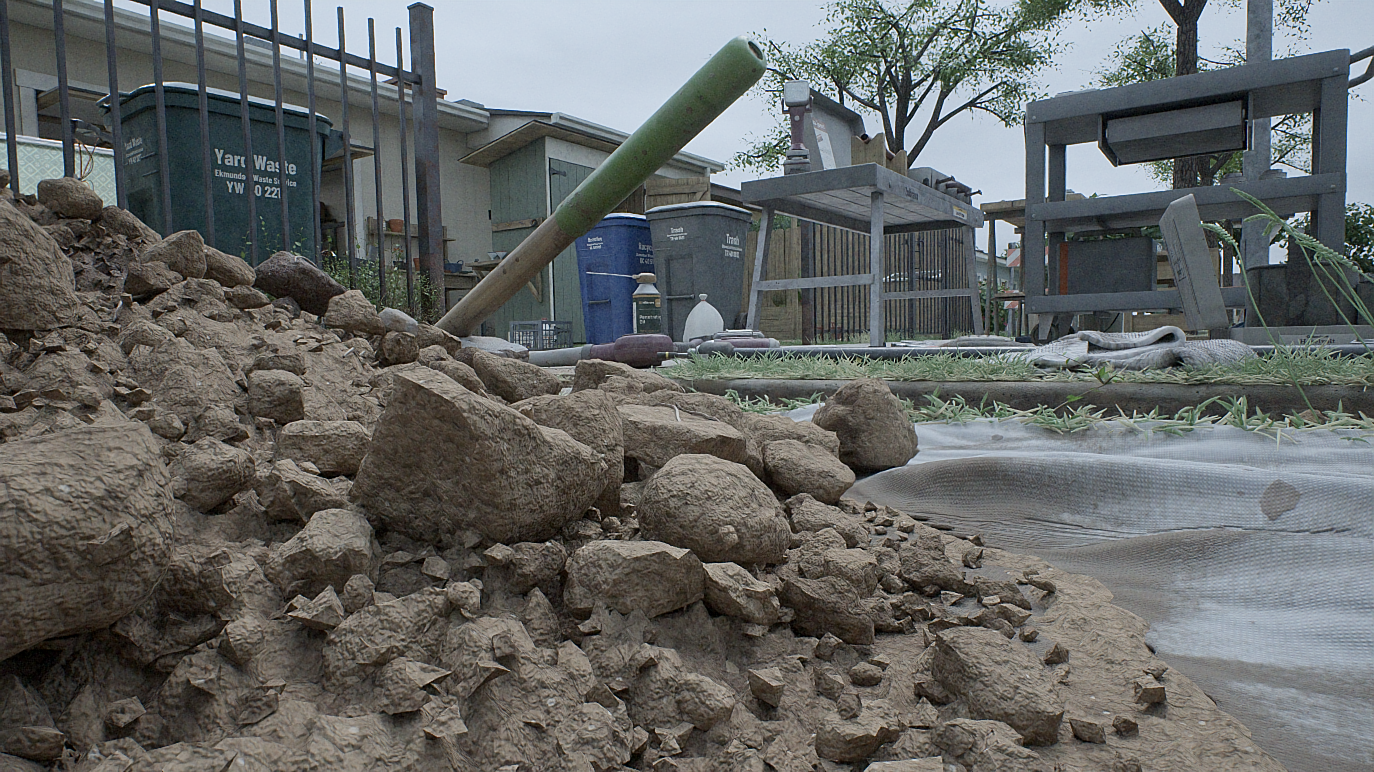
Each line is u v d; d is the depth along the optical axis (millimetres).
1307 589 191
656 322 1935
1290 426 448
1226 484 278
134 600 101
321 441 179
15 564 89
